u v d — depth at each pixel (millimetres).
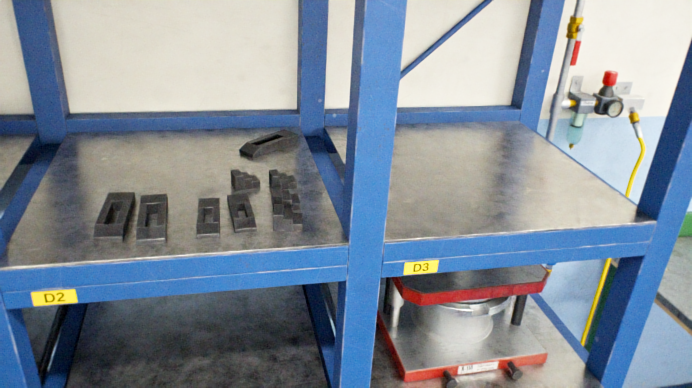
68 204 1015
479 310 1248
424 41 1449
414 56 1462
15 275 851
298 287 1507
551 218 1066
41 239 912
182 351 1277
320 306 1483
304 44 1326
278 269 946
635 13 1539
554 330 1409
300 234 968
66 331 1350
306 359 1276
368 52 810
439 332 1308
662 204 1063
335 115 1423
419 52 1460
